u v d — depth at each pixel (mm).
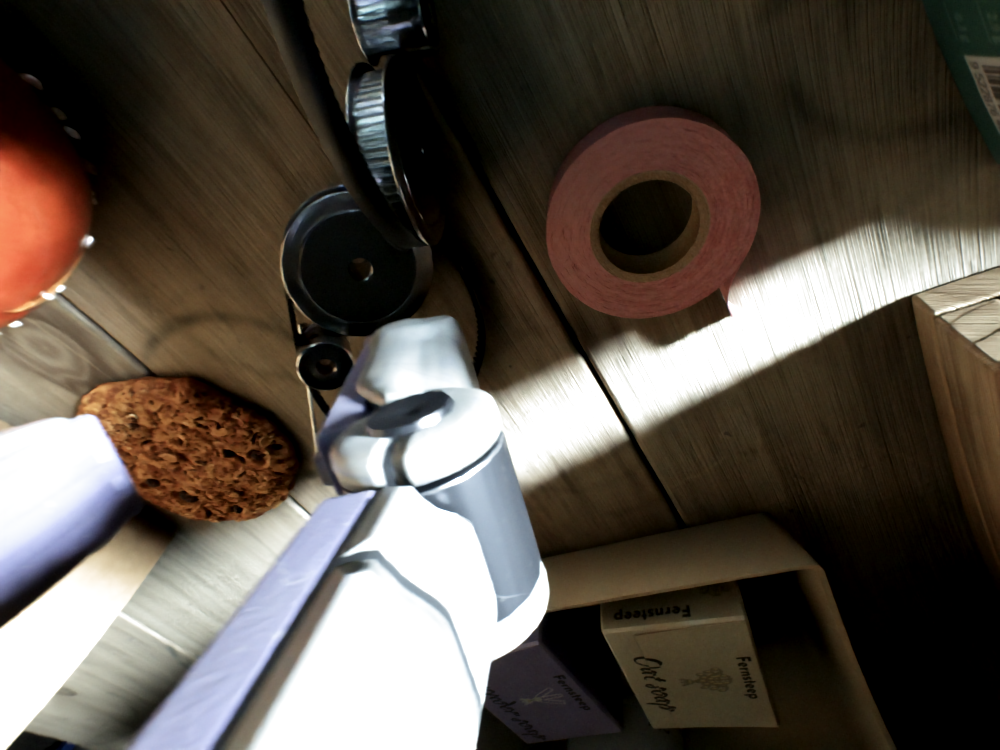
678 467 218
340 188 154
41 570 64
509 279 177
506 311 184
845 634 211
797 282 168
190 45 148
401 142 123
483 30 138
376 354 60
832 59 135
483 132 152
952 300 158
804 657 282
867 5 130
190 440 223
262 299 192
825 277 166
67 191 143
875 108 141
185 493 244
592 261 157
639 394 199
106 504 74
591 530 247
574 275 160
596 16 134
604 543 251
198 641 344
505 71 143
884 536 228
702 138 135
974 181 149
